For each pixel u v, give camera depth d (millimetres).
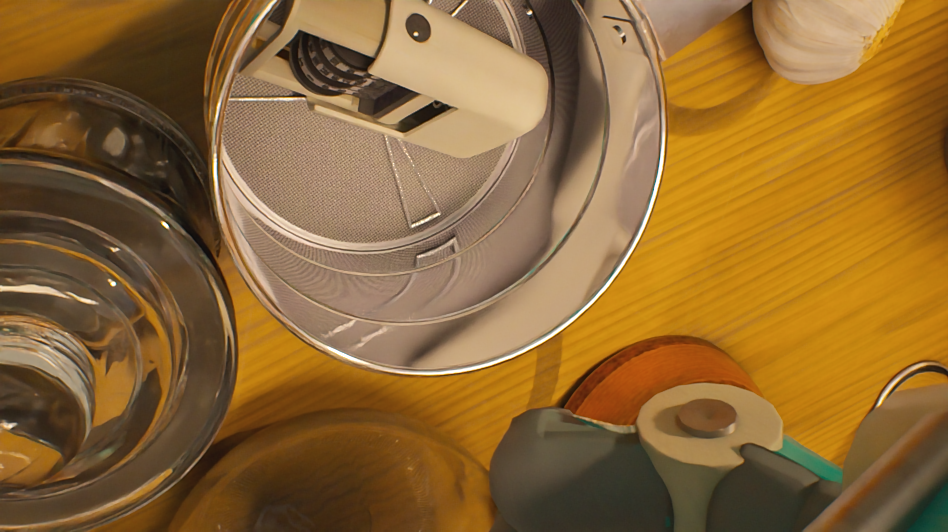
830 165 325
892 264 354
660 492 53
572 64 222
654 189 190
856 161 328
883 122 325
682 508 53
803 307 347
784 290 340
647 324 324
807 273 341
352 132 248
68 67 228
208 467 285
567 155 232
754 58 296
